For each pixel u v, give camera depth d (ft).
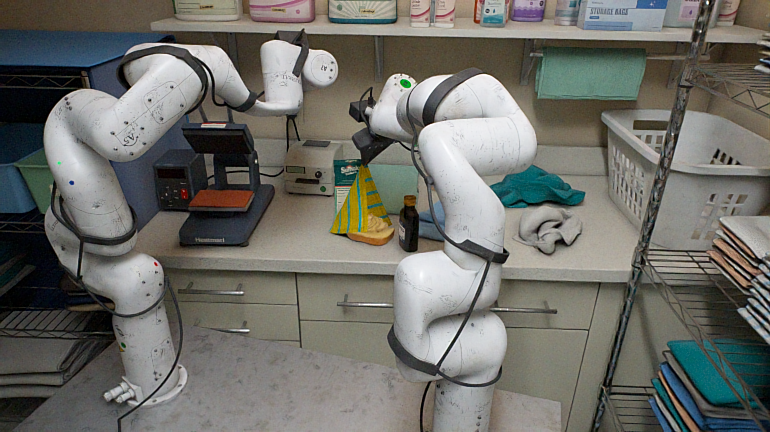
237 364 3.757
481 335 2.545
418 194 5.353
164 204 4.858
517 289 4.377
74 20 5.449
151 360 3.295
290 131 5.895
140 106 2.504
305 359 3.814
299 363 3.775
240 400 3.454
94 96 2.609
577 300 4.403
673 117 3.439
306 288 4.451
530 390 4.863
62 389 3.517
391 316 4.547
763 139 4.510
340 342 4.695
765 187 4.020
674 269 4.143
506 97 2.603
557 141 5.832
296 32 3.849
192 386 3.559
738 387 3.560
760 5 4.807
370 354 4.744
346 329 4.628
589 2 4.406
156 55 2.577
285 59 3.297
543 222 4.457
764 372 3.675
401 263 2.455
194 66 2.648
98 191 2.709
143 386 3.359
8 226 6.337
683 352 3.899
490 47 5.416
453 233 2.383
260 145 5.906
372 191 4.489
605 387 4.467
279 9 4.568
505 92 2.627
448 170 2.267
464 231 2.339
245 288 4.474
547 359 4.694
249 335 4.698
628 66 4.810
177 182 4.760
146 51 2.624
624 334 4.219
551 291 4.373
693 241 4.340
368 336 4.654
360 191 4.421
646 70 5.460
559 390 4.850
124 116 2.471
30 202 4.731
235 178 5.697
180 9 4.620
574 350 4.638
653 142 5.440
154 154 4.950
